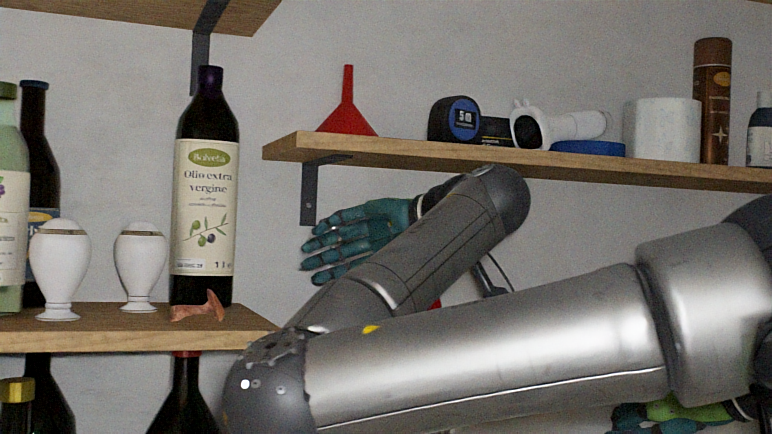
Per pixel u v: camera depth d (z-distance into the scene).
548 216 1.299
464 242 0.727
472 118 1.050
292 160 1.126
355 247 0.947
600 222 1.332
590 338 0.499
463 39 1.248
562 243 1.308
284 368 0.541
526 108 1.091
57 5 1.006
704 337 0.477
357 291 0.630
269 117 1.145
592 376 0.502
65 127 1.054
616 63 1.344
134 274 0.949
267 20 1.144
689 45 1.395
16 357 1.033
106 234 1.070
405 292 0.660
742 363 0.480
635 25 1.357
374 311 0.622
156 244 0.955
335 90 1.178
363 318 0.612
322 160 1.057
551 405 0.520
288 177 1.154
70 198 1.055
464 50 1.249
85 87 1.062
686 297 0.482
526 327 0.513
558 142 1.152
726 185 1.264
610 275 0.518
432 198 0.828
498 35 1.269
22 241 0.868
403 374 0.524
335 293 0.626
